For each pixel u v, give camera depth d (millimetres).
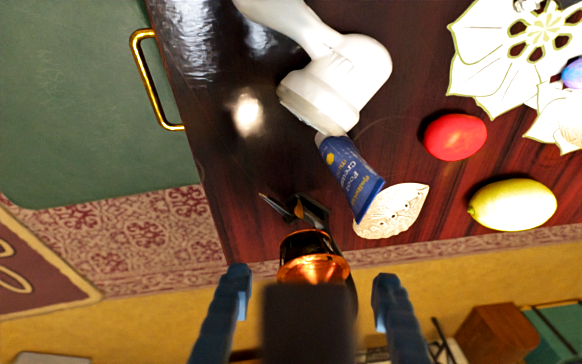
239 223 419
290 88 251
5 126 471
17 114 461
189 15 256
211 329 176
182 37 266
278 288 81
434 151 327
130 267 1342
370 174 250
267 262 1430
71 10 387
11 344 1640
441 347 1934
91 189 567
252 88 302
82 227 1164
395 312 199
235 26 265
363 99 260
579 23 296
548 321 1945
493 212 382
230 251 454
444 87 324
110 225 1173
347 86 247
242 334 1862
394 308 205
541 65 320
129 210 1137
